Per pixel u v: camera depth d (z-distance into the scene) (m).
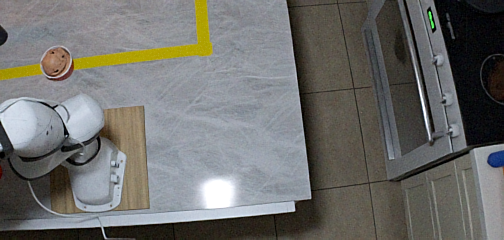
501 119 1.346
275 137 1.428
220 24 1.512
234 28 1.509
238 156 1.415
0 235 2.142
